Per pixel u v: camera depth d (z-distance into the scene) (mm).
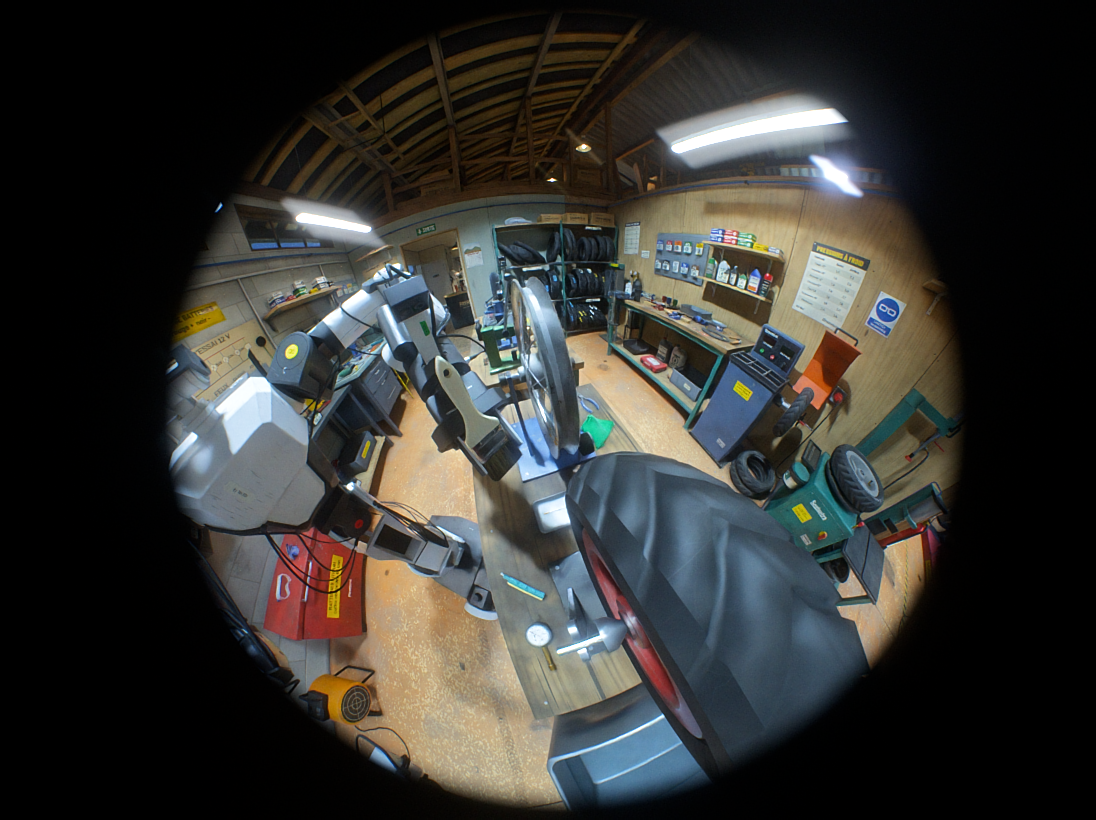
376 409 1434
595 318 3066
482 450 219
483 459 222
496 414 247
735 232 860
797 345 726
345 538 262
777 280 808
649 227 1750
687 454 1483
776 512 774
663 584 55
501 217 1919
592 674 186
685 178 2249
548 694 148
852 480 318
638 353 2352
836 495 424
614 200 2103
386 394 1580
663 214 1467
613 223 2159
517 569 384
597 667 199
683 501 79
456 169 1185
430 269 4294
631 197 1691
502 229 1920
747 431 1129
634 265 2336
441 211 1531
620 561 79
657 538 75
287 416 132
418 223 1502
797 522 605
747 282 1028
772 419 1214
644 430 1714
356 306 239
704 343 1238
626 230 2119
